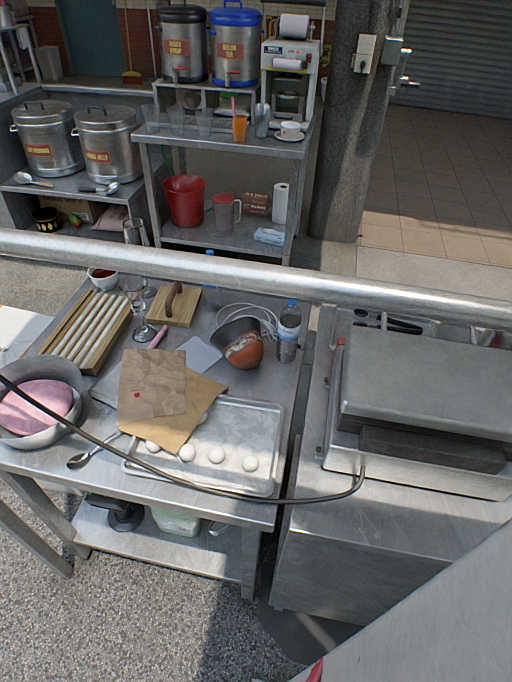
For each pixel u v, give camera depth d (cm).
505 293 248.4
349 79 211.2
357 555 74.4
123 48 560.9
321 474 76.4
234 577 114.5
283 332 88.1
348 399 65.9
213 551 119.3
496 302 26.9
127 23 525.8
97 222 254.0
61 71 584.2
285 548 79.0
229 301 111.3
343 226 272.5
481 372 71.2
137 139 197.7
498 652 8.9
